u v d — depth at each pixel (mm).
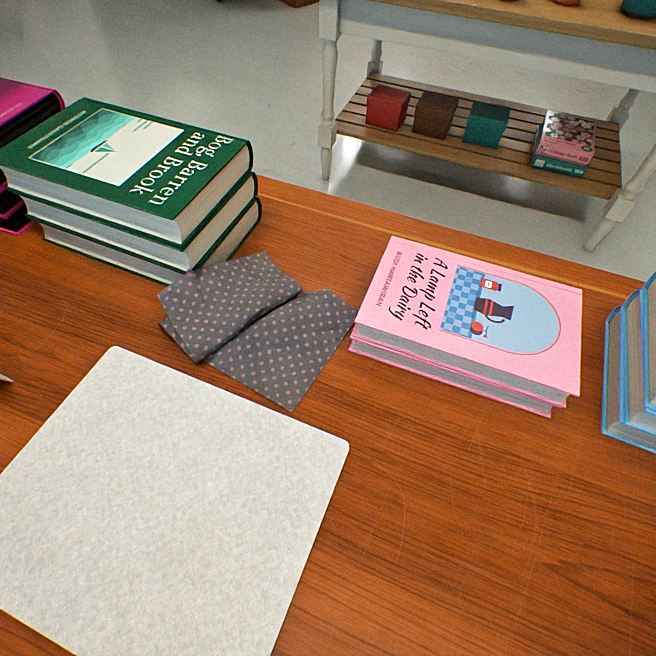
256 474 371
